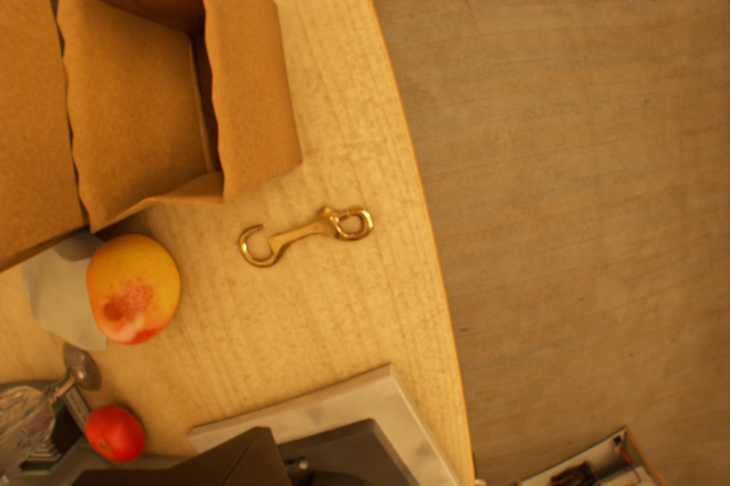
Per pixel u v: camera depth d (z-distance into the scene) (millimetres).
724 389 1216
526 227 1134
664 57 911
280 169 198
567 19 933
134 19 165
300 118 242
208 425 317
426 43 1018
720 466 1331
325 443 272
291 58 232
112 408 305
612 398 1273
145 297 221
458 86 1044
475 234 1157
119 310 216
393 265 263
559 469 1370
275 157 190
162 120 204
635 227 1088
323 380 294
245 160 151
